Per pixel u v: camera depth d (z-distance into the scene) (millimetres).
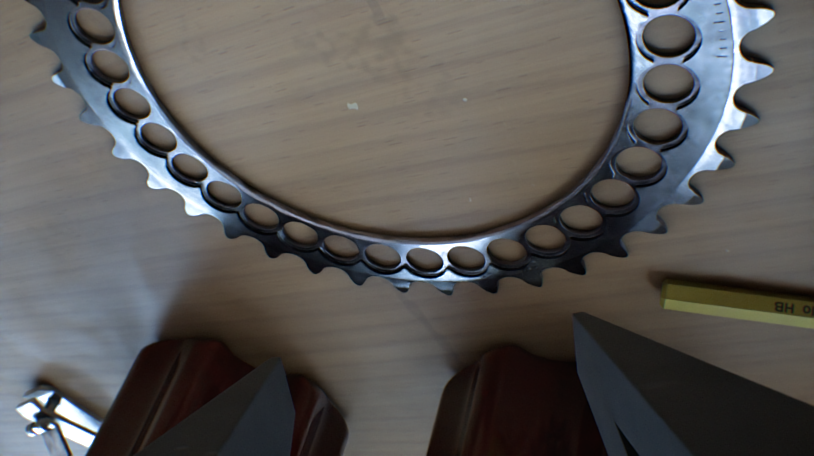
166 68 224
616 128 204
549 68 197
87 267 297
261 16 206
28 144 259
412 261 254
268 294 282
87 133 249
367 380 304
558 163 216
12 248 300
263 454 122
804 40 177
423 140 221
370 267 257
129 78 227
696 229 220
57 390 366
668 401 100
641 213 217
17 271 309
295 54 211
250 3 204
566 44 191
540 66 197
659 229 220
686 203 212
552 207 223
